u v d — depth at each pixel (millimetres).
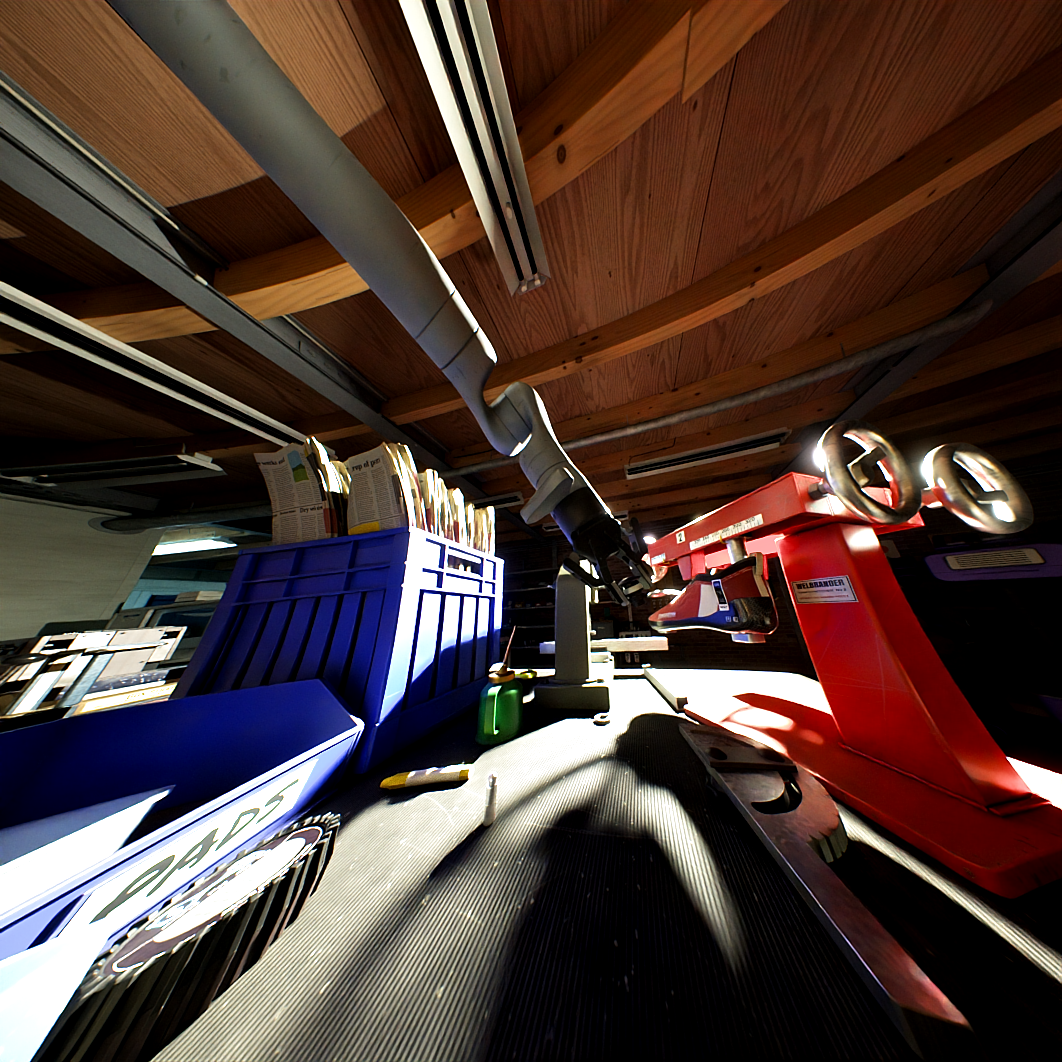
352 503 483
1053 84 1195
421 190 1183
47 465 2553
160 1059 174
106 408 2326
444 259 1345
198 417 2316
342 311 1552
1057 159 1435
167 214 1360
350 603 434
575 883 192
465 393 304
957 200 1441
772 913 181
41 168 1190
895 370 1911
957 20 1122
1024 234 1579
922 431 2932
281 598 464
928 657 314
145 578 5618
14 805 344
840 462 249
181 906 204
